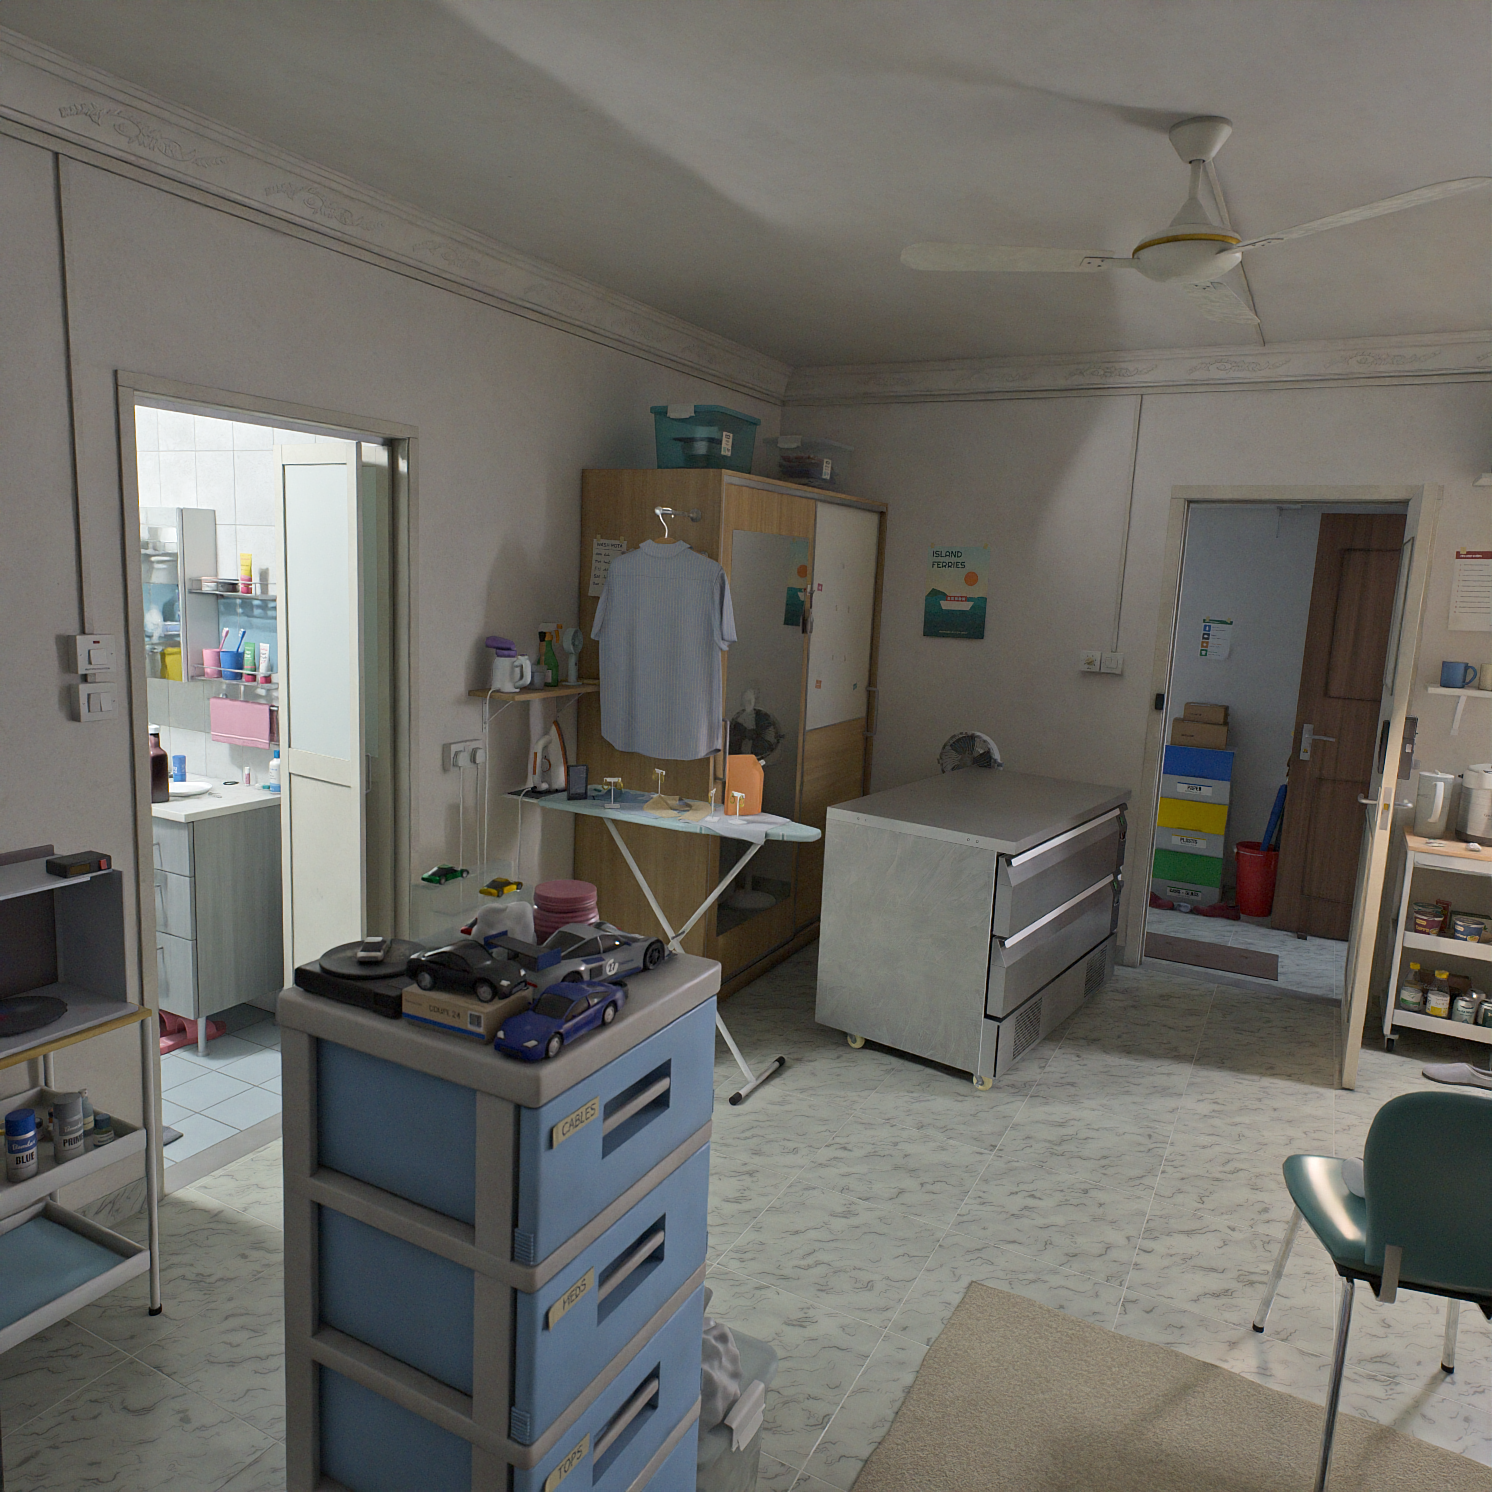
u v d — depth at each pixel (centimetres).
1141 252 232.8
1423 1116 192.3
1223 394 446.0
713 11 192.0
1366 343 411.9
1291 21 187.5
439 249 325.3
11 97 223.4
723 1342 179.4
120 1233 269.3
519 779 391.8
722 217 302.8
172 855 350.4
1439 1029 398.8
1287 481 438.7
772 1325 246.2
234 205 269.5
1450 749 423.3
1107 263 236.2
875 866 375.2
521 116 241.0
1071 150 245.8
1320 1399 232.6
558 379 386.6
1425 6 181.6
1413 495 418.6
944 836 358.8
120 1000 232.9
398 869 349.7
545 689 375.5
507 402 364.8
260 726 375.5
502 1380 123.1
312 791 350.0
